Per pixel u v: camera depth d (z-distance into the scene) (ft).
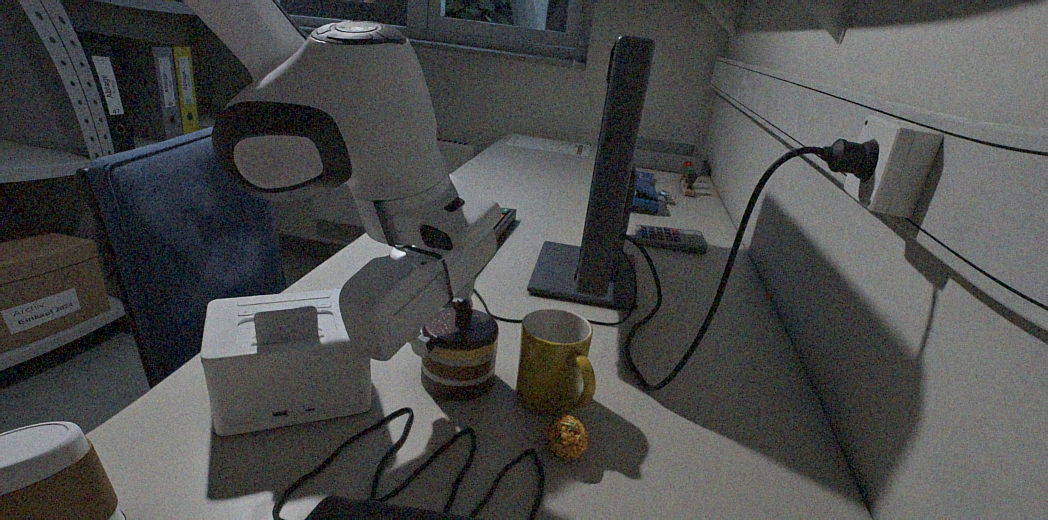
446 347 1.884
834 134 2.358
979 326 1.387
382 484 1.595
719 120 6.059
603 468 1.764
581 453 1.749
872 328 1.952
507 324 2.519
